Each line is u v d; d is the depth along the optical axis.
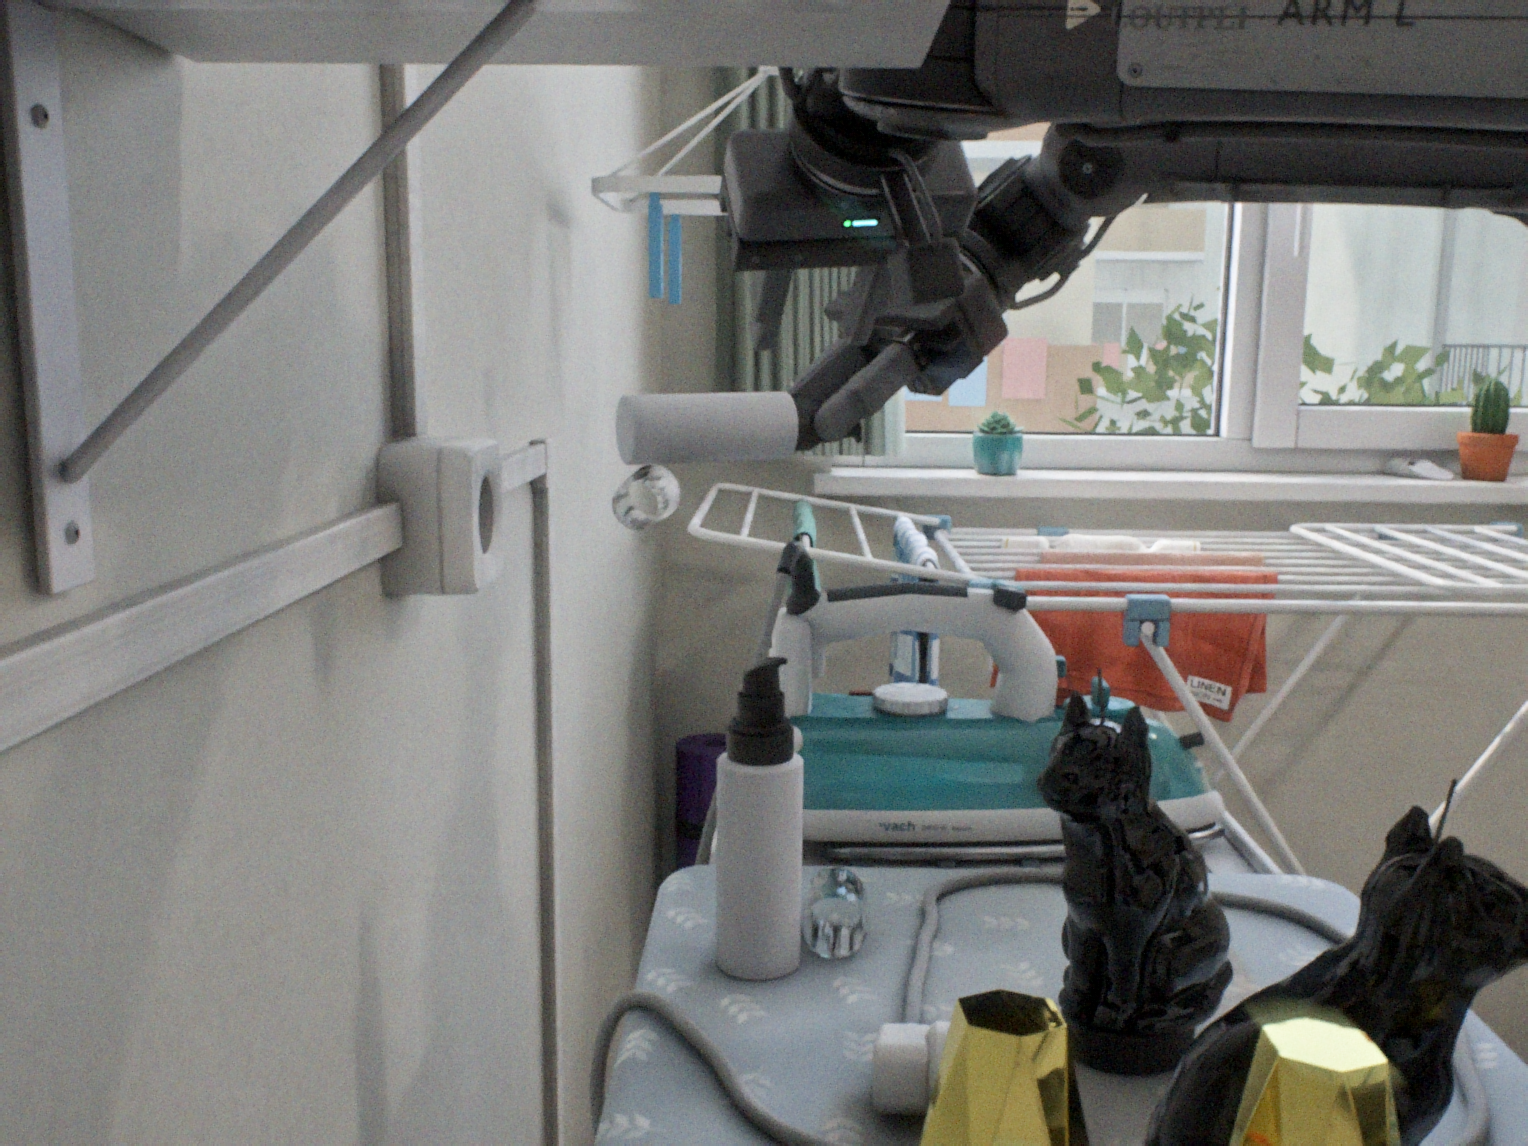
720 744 2.014
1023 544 1.796
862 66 0.430
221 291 0.468
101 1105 0.394
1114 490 1.964
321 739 0.575
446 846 0.786
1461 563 1.668
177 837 0.441
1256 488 1.959
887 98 0.457
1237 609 1.408
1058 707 0.869
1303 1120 0.309
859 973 0.633
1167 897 0.539
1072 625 1.562
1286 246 2.013
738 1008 0.599
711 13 0.363
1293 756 2.066
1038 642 0.834
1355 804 2.076
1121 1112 0.521
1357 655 2.038
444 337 0.765
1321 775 2.070
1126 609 1.411
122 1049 0.406
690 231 1.956
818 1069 0.549
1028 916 0.699
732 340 1.941
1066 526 2.015
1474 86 0.379
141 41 0.409
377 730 0.652
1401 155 0.734
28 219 0.338
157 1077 0.429
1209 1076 0.396
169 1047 0.437
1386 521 2.003
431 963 0.757
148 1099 0.423
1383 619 2.028
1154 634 1.419
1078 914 0.543
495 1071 0.927
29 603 0.353
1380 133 0.424
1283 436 2.059
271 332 0.513
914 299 0.550
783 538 2.027
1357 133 0.427
